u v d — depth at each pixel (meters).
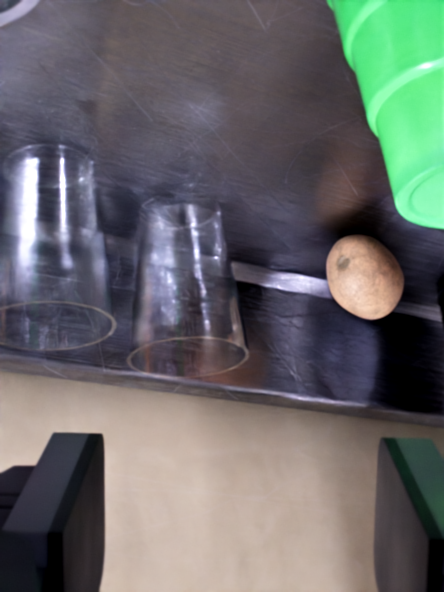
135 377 0.563
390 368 0.671
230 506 0.598
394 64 0.276
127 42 0.419
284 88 0.456
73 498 0.119
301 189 0.543
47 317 0.545
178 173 0.519
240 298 0.623
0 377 0.549
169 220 0.566
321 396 0.629
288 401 0.620
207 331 0.600
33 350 0.533
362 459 0.667
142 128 0.478
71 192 0.530
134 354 0.566
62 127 0.473
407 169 0.271
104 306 0.567
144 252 0.591
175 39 0.419
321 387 0.632
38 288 0.548
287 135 0.492
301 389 0.622
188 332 0.592
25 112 0.460
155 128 0.479
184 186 0.532
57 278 0.557
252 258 0.619
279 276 0.640
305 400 0.623
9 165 0.501
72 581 0.117
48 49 0.419
